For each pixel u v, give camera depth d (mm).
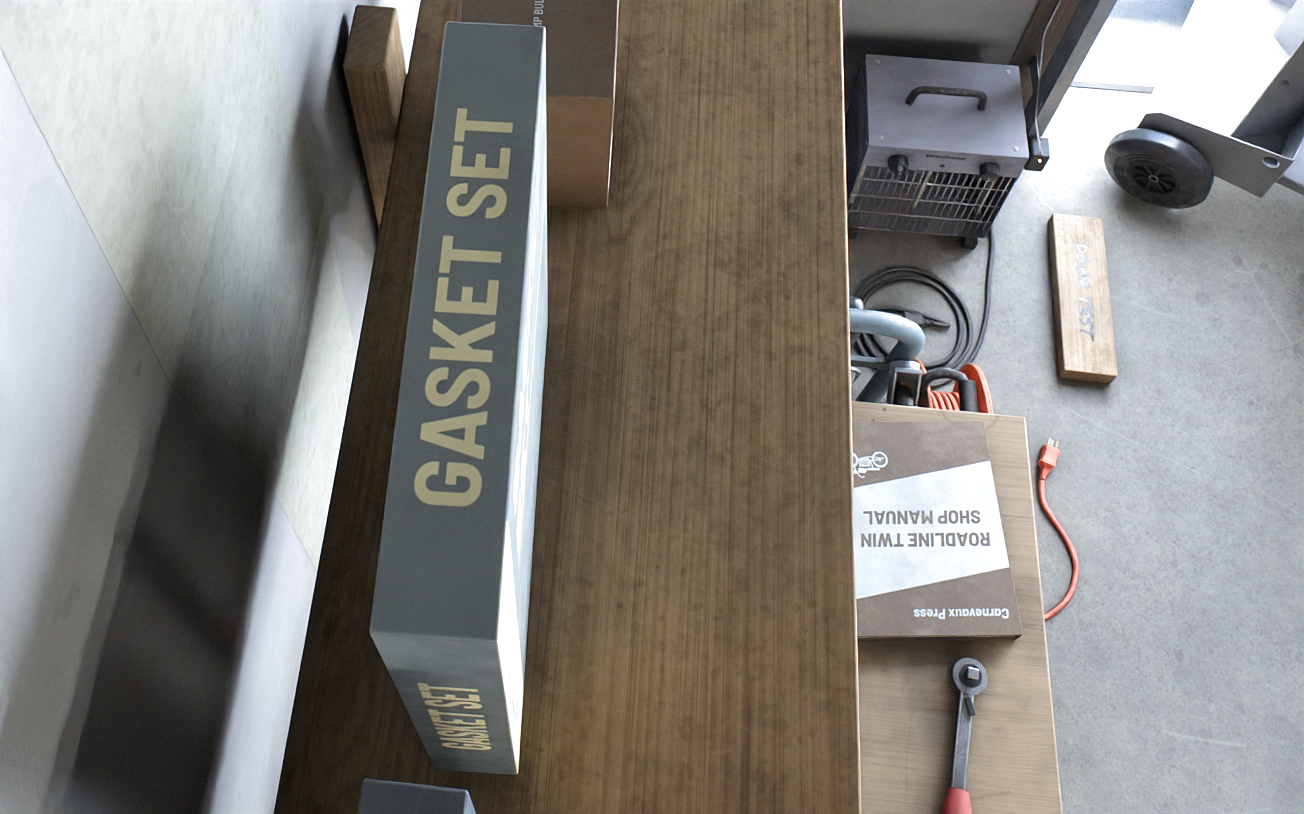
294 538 726
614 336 708
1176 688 2206
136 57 435
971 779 1340
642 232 740
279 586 700
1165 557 2317
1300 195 2689
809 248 734
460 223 457
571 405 688
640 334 708
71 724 426
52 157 378
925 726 1366
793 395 690
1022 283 2590
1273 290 2580
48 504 394
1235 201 2682
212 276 538
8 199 353
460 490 409
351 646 627
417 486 409
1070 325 2504
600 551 649
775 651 625
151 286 468
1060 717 2184
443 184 465
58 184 384
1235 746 2160
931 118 2407
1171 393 2472
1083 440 2426
